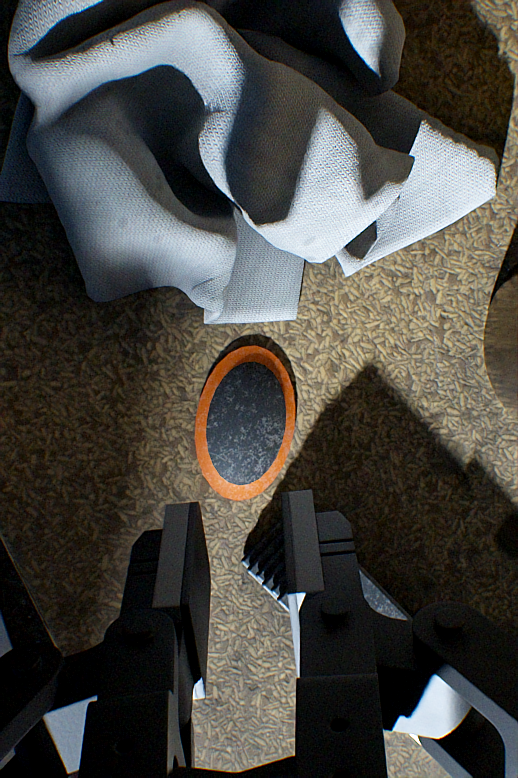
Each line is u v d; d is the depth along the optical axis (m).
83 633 0.243
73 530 0.240
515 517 0.277
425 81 0.255
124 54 0.193
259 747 0.261
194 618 0.170
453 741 0.154
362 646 0.148
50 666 0.152
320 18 0.217
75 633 0.243
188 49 0.207
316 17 0.217
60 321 0.234
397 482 0.265
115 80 0.206
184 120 0.222
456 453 0.269
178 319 0.242
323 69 0.227
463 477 0.271
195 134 0.216
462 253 0.264
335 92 0.236
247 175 0.210
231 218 0.223
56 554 0.239
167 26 0.196
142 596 0.174
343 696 0.132
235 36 0.201
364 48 0.218
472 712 0.152
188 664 0.167
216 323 0.242
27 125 0.224
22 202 0.226
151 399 0.242
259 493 0.253
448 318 0.264
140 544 0.189
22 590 1.110
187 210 0.214
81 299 0.234
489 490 0.274
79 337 0.235
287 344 0.251
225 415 0.246
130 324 0.239
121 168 0.203
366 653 0.146
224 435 0.246
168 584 0.170
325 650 0.148
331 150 0.215
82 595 0.242
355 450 0.260
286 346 0.251
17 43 0.192
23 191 0.226
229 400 0.246
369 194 0.223
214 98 0.212
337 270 0.253
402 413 0.263
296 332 0.252
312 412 0.255
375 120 0.240
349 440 0.259
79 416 0.237
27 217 0.229
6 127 0.225
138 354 0.240
